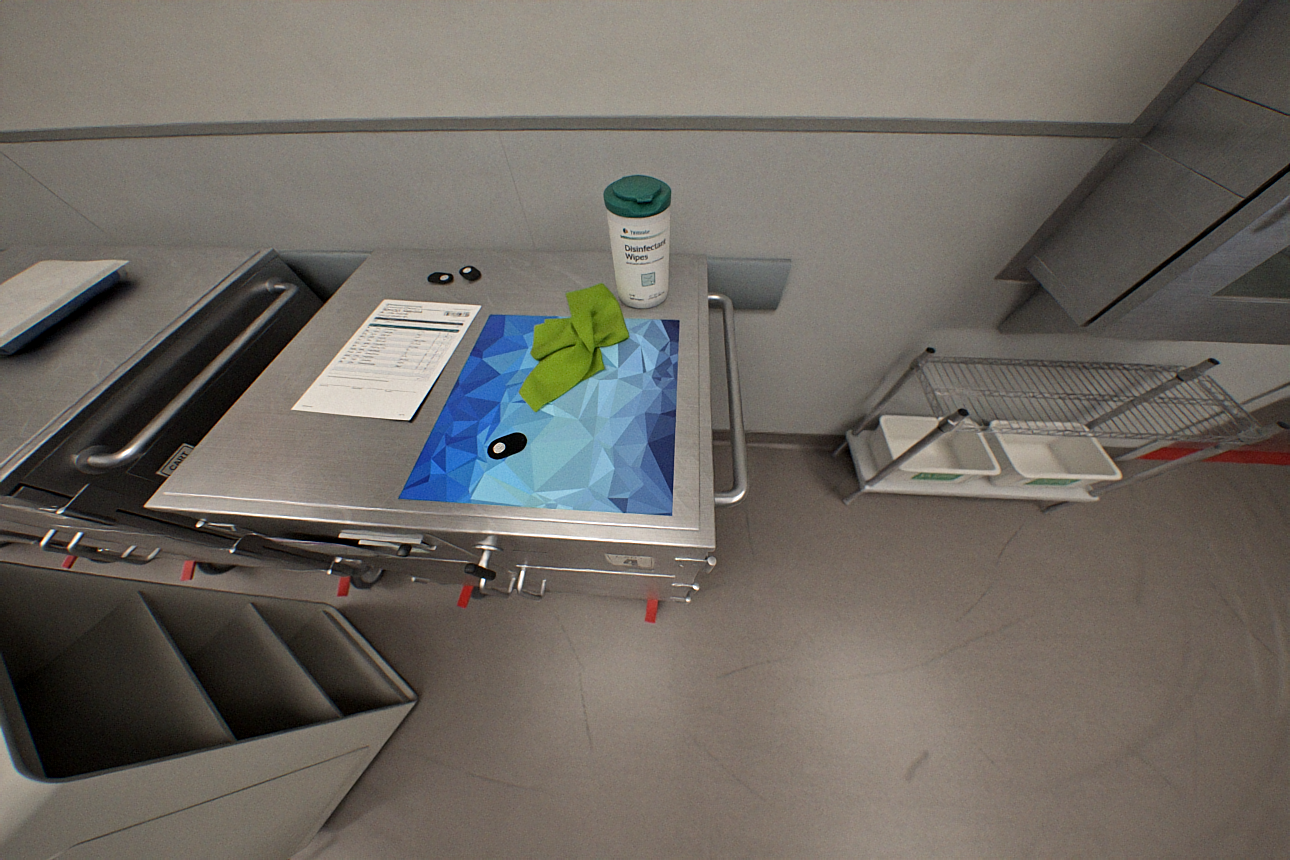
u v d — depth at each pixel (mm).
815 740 1042
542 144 686
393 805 968
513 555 577
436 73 604
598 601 1265
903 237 796
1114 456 1539
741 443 580
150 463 654
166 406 640
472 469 489
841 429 1497
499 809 965
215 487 478
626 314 674
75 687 663
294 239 892
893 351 1096
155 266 801
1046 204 717
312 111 659
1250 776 968
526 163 716
